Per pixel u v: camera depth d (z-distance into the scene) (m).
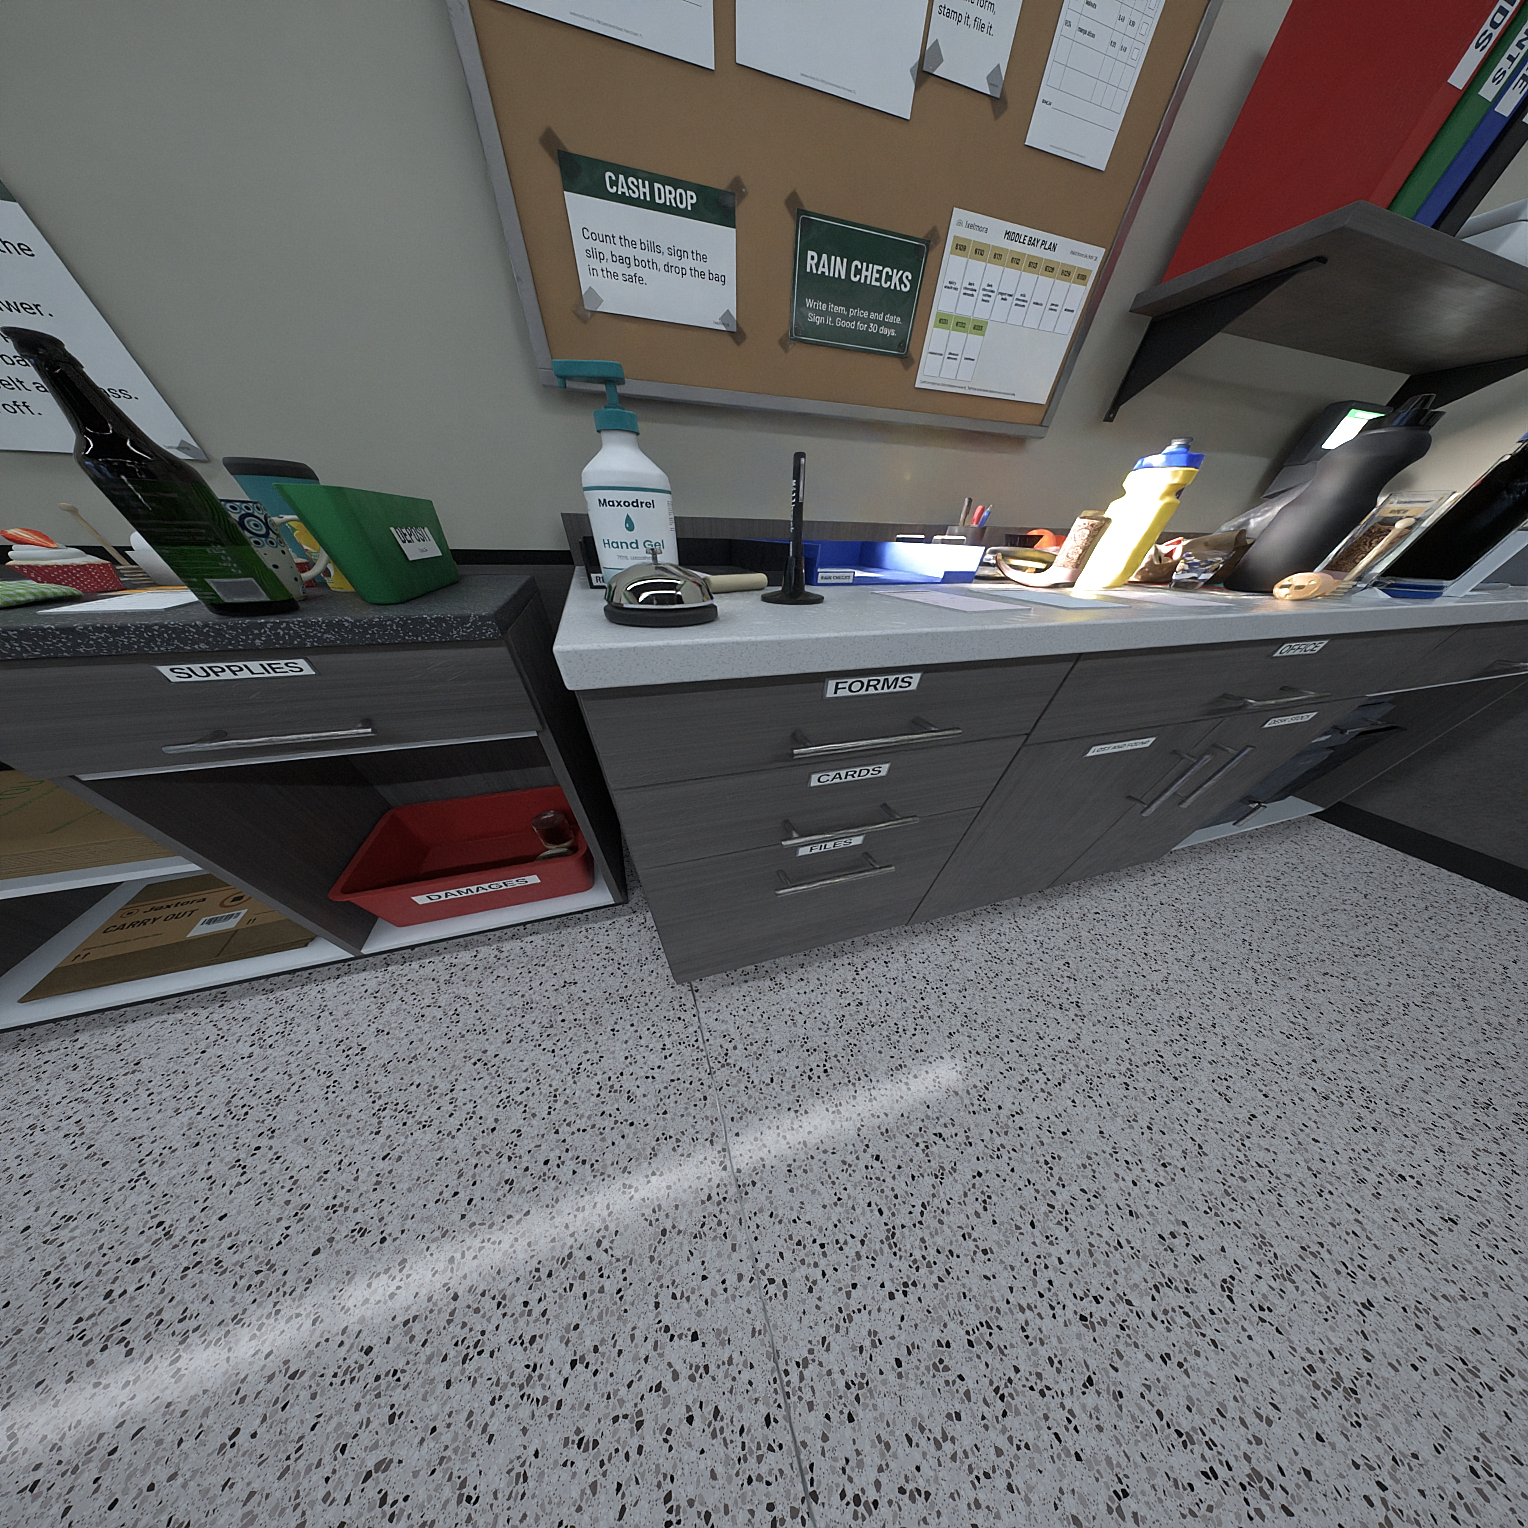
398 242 0.486
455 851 1.024
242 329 0.497
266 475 0.505
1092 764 0.595
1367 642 0.573
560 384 0.307
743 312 0.579
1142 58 0.523
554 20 0.407
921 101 0.499
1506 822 1.088
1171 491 0.525
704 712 0.337
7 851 0.516
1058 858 0.843
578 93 0.436
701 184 0.496
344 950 0.771
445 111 0.440
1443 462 1.061
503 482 0.659
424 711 0.488
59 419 0.501
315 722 0.462
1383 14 0.476
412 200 0.470
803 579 0.405
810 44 0.453
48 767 0.420
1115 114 0.548
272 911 0.838
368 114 0.430
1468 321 0.722
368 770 0.906
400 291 0.509
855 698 0.374
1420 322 0.729
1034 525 0.976
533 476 0.664
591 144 0.458
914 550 0.701
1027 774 0.562
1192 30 0.519
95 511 0.562
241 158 0.427
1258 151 0.575
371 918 0.833
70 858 0.535
